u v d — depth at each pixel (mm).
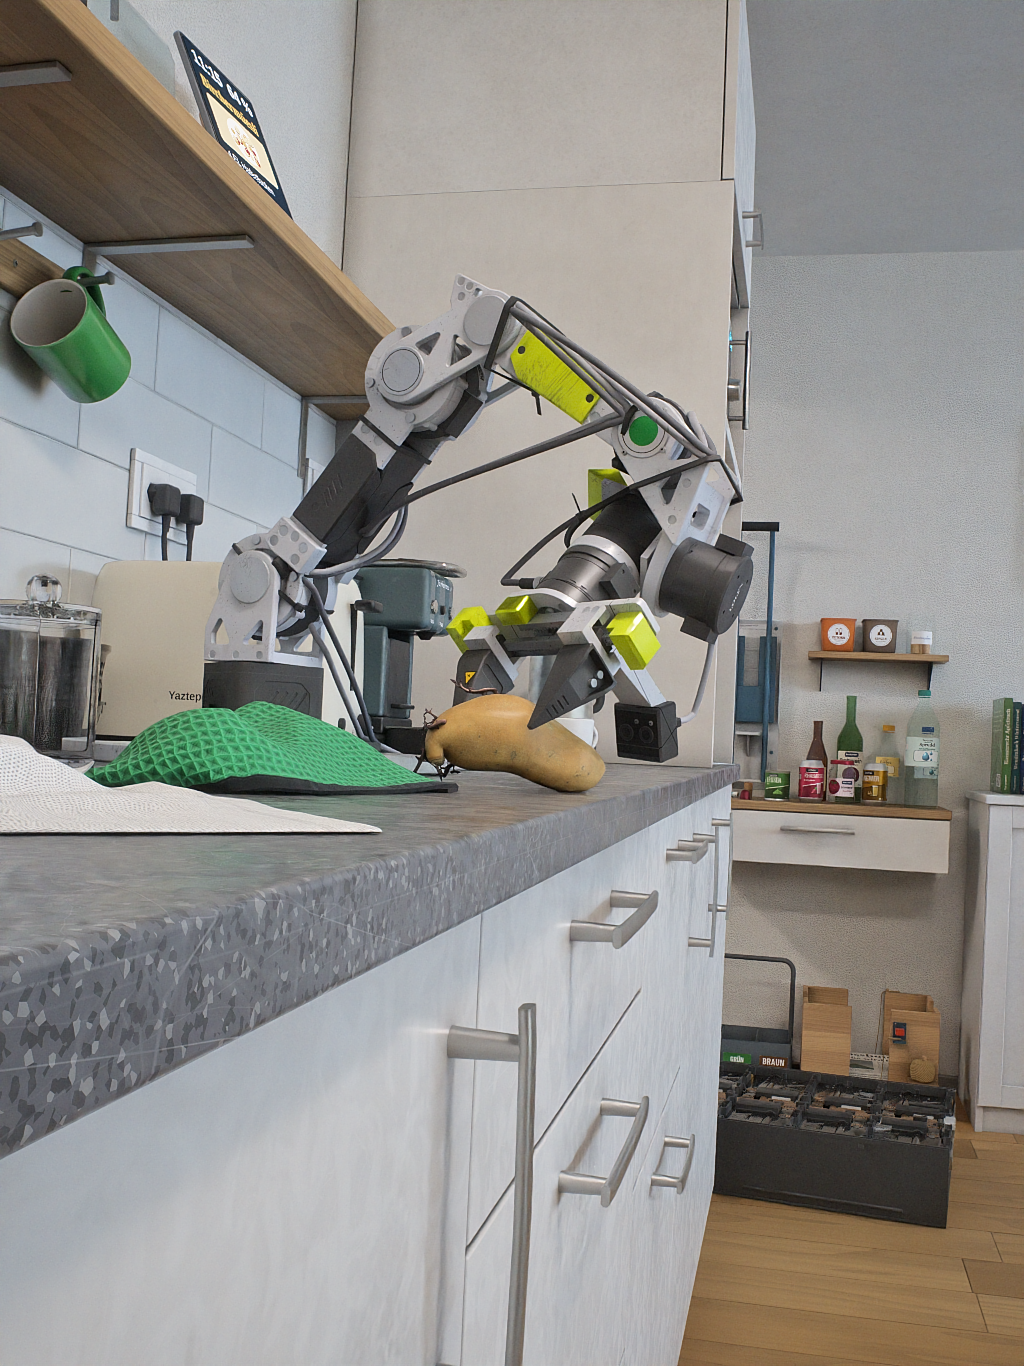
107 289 1361
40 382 1249
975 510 3645
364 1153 387
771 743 3733
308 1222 343
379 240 2041
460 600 1986
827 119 2944
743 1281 2248
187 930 236
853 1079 3081
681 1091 1573
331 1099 358
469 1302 527
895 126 2958
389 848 381
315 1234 349
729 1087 2988
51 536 1279
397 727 1566
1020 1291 2242
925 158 3111
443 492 2000
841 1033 3384
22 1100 186
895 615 3680
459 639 909
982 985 3211
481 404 976
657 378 1936
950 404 3672
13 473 1213
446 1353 493
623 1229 1043
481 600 1979
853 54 2655
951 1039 3595
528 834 534
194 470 1575
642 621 809
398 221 2036
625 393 868
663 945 1274
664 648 1915
